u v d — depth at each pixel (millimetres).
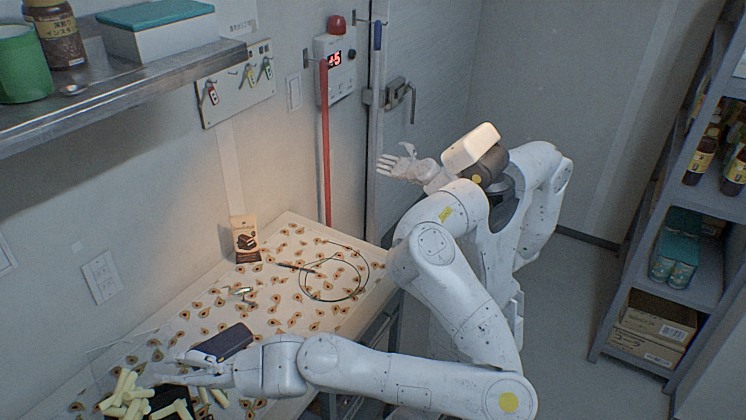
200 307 1320
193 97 1184
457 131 2819
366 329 1300
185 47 871
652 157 2498
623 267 2575
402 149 2199
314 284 1399
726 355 1702
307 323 1282
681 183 1752
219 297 1351
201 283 1395
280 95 1467
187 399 984
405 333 2340
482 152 923
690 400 1869
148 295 1265
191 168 1252
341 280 1415
